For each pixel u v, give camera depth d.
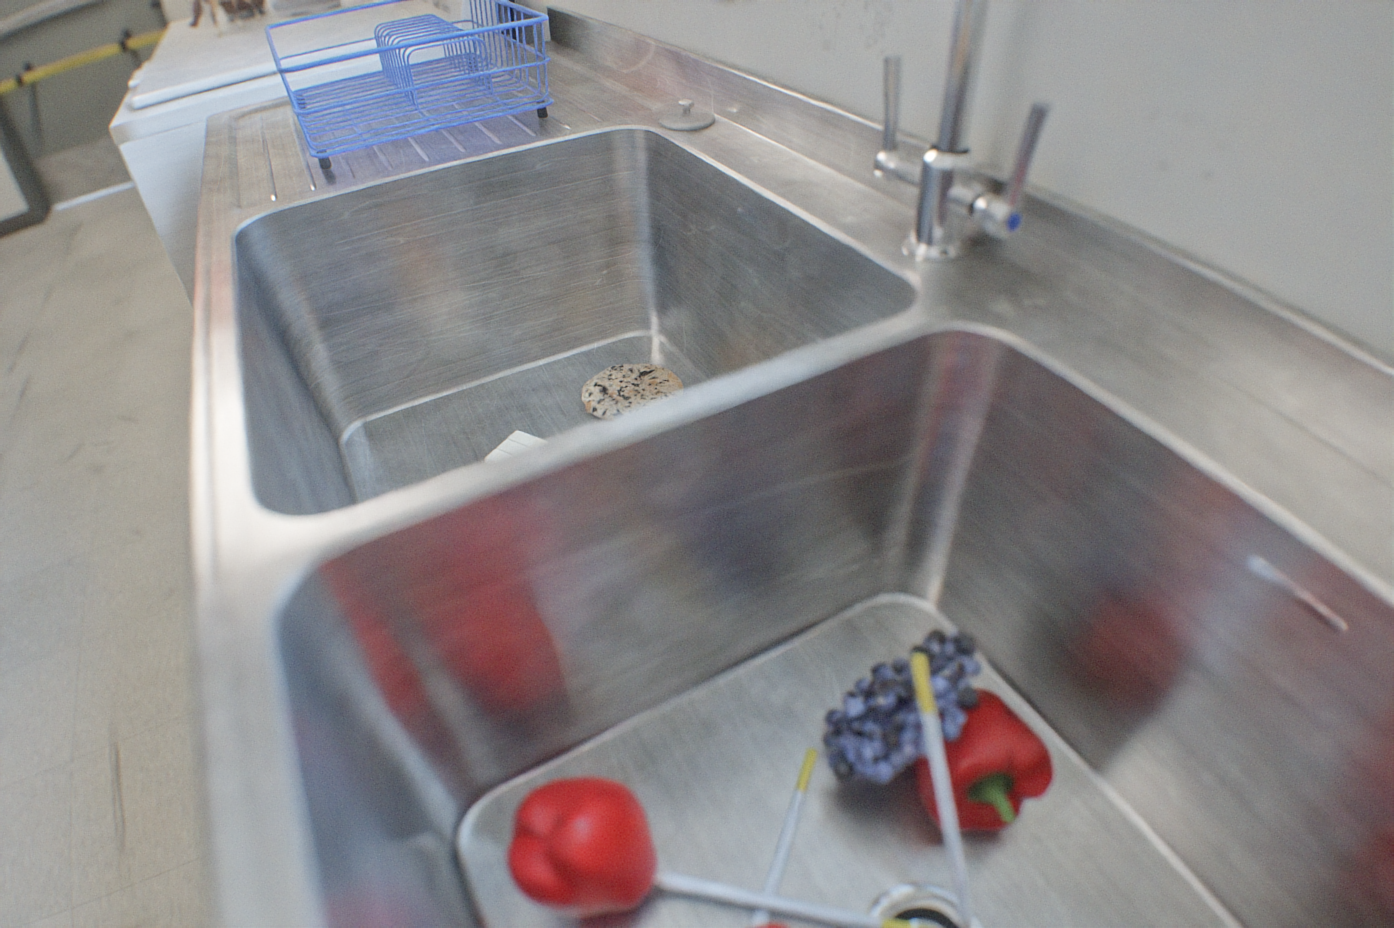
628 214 0.949
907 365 0.522
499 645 0.481
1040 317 0.513
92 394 2.152
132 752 1.246
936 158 0.538
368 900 0.303
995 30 0.523
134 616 1.486
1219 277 0.431
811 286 0.686
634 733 0.596
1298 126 0.366
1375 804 0.345
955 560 0.626
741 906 0.494
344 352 0.875
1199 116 0.416
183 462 1.871
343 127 0.901
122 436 1.975
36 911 1.015
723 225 0.795
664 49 0.945
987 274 0.563
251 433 0.467
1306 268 0.392
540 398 0.948
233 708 0.308
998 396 0.523
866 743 0.513
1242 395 0.438
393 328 0.888
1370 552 0.339
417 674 0.459
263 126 1.028
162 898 1.052
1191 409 0.430
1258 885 0.430
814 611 0.649
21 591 1.547
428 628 0.443
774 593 0.603
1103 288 0.509
